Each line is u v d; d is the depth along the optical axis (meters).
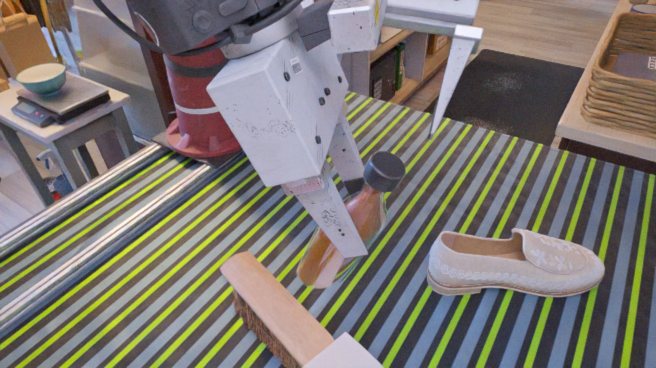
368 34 0.245
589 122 0.955
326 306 0.647
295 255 0.725
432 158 0.919
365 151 0.946
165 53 0.269
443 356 0.581
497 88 2.943
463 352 0.584
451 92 0.393
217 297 0.666
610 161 0.940
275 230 0.771
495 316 0.625
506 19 3.940
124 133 1.529
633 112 0.949
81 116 1.368
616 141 0.910
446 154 0.928
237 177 0.891
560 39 3.554
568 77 3.033
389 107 1.087
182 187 0.841
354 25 0.243
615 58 1.182
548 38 3.578
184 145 0.913
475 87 2.966
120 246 0.754
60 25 2.388
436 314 0.630
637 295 0.644
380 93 2.489
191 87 0.836
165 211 0.819
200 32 0.254
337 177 0.880
